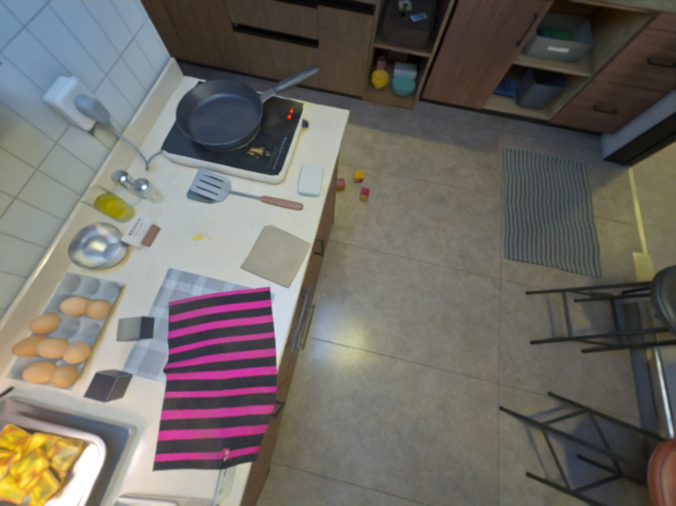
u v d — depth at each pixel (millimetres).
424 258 1670
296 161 827
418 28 1628
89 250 688
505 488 1290
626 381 1472
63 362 592
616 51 1523
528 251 1705
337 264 1636
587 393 1444
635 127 1802
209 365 618
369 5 1548
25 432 546
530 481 1303
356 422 1357
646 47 1464
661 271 1005
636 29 1433
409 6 1679
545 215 1799
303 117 830
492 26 1521
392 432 1349
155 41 808
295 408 1368
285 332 655
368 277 1615
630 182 1920
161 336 641
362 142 1958
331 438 1330
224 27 1797
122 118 758
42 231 627
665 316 941
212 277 695
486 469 1312
